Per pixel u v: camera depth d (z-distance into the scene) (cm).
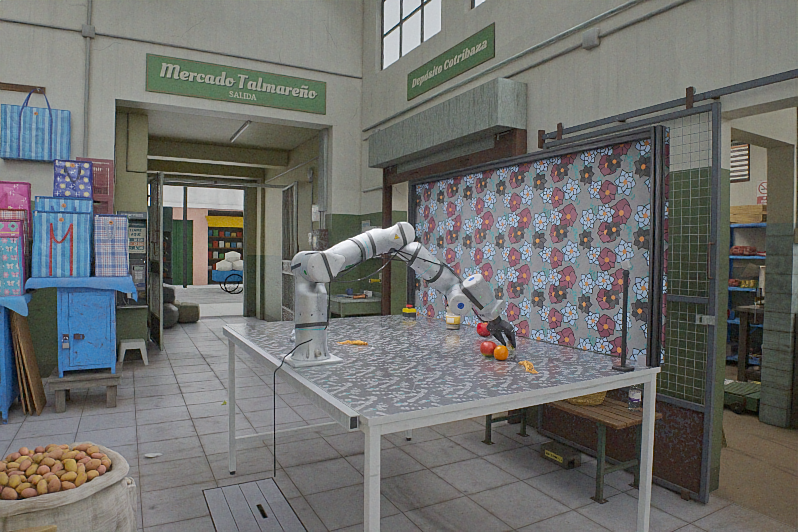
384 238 208.4
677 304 284.5
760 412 395.1
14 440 337.0
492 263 288.2
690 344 277.5
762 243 599.1
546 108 374.8
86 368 407.8
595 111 335.0
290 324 302.3
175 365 578.7
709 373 260.4
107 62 526.3
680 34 280.6
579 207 234.8
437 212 335.9
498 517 253.0
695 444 268.0
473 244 302.5
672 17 284.5
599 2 330.2
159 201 653.8
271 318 922.7
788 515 248.1
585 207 231.0
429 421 144.1
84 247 404.0
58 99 506.1
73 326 403.2
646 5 299.3
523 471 308.0
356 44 662.0
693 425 269.3
